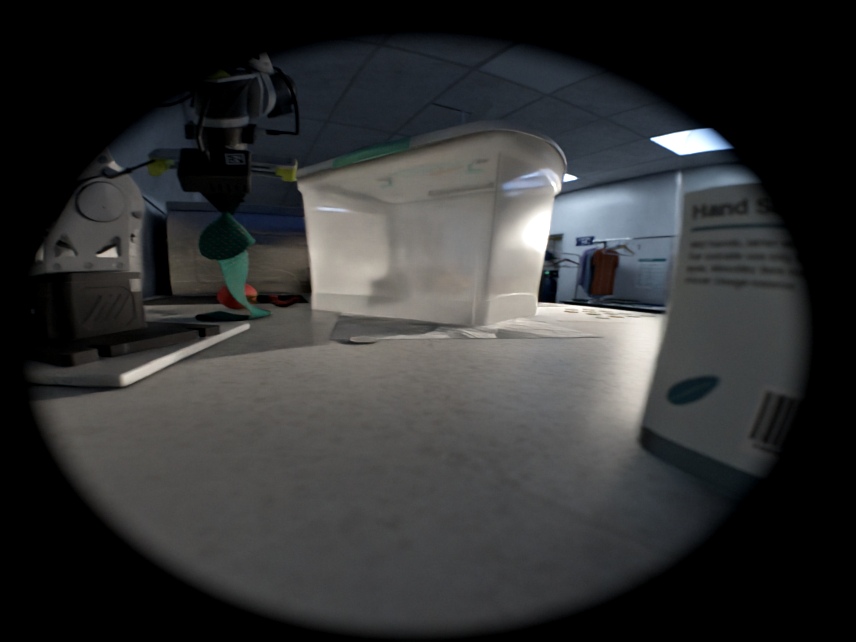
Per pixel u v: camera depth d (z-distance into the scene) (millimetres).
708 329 78
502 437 119
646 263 3727
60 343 186
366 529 71
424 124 2644
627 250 3920
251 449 105
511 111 2338
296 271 1190
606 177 3791
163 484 82
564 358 248
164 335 224
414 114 2459
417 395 161
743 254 69
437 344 292
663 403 92
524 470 97
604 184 4051
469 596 53
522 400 157
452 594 53
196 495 79
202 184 303
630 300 3664
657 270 3622
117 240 224
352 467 97
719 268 75
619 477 92
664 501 79
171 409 133
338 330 356
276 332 338
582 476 93
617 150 2925
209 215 1027
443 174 555
